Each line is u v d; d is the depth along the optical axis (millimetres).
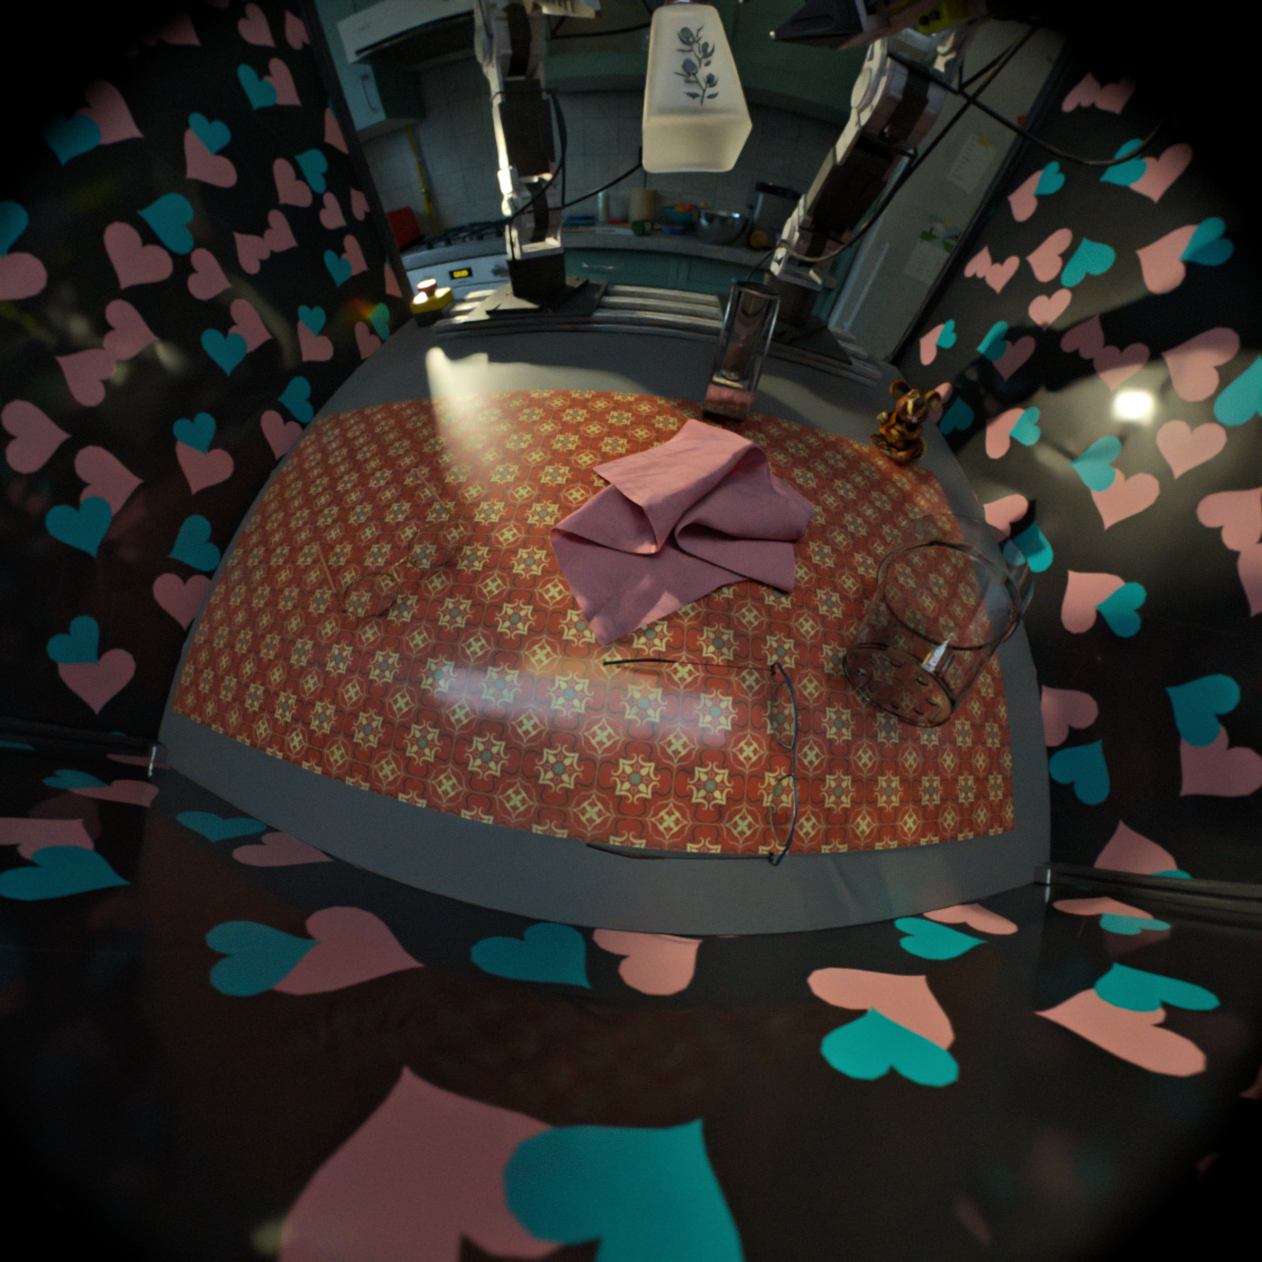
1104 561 156
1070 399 151
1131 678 130
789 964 147
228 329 180
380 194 638
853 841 204
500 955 142
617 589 261
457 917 171
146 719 201
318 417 365
